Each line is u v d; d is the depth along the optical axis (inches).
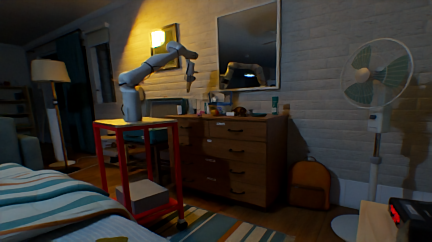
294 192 62.40
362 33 54.19
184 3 82.18
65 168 105.44
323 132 63.11
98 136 51.40
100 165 52.42
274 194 62.87
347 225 52.02
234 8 71.56
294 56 63.89
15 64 173.18
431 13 47.03
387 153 55.66
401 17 49.76
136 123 42.39
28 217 23.77
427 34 47.91
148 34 95.56
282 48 65.35
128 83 46.59
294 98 65.98
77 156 132.29
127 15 100.98
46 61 89.89
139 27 97.97
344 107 59.10
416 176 53.19
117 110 118.76
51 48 149.68
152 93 100.79
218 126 62.16
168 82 93.91
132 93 47.10
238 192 62.29
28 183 32.78
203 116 65.77
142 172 98.87
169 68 91.10
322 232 51.36
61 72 93.68
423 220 19.21
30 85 181.76
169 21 87.74
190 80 70.98
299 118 66.23
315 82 62.00
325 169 60.20
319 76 61.15
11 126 77.65
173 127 48.25
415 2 48.07
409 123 52.19
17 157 79.61
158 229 53.83
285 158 68.72
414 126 51.80
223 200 68.38
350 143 59.79
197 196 72.51
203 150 66.84
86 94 128.83
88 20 119.06
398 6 49.69
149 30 94.81
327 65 59.64
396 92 52.53
